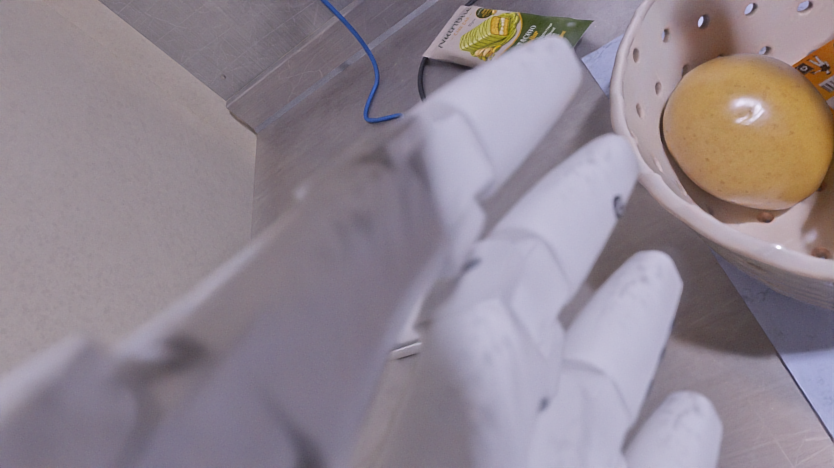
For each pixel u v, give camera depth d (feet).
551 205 0.228
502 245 0.209
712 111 0.862
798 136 0.824
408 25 2.207
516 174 1.459
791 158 0.834
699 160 0.905
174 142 2.251
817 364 0.858
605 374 0.220
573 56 0.244
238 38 2.223
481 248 0.218
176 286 1.882
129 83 2.183
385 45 2.236
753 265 0.722
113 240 1.744
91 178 1.787
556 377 0.191
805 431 0.832
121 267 1.720
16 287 1.400
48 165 1.665
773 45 1.066
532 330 0.199
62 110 1.817
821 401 0.832
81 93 1.929
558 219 0.223
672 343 1.015
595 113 1.403
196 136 2.404
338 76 2.343
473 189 0.187
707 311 1.007
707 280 1.034
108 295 1.630
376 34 2.260
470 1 1.961
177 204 2.087
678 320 1.029
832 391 0.829
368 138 0.191
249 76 2.371
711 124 0.865
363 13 2.177
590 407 0.207
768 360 0.910
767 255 0.625
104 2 2.017
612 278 0.272
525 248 0.216
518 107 0.205
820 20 1.023
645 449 0.246
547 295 0.211
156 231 1.925
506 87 0.203
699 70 0.913
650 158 0.898
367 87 2.151
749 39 1.057
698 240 1.082
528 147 0.210
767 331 0.924
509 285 0.186
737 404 0.905
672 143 0.945
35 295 1.434
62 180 1.684
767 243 0.623
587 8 1.622
